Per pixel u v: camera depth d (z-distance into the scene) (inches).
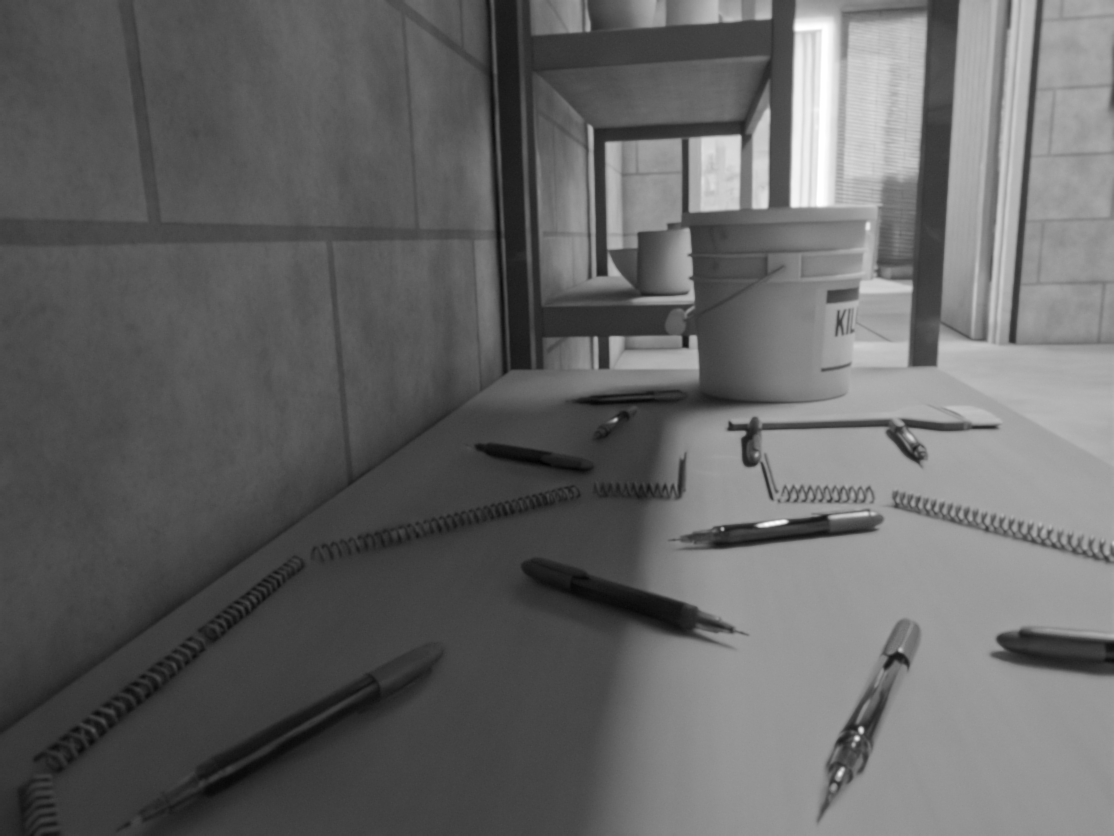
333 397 24.35
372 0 27.16
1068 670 12.94
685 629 14.72
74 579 14.28
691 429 29.91
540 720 12.07
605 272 81.06
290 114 21.76
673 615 14.63
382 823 10.02
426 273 32.57
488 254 42.07
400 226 29.74
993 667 13.10
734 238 32.91
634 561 17.89
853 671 13.13
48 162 13.69
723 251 33.40
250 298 19.85
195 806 10.45
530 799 10.37
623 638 14.46
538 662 13.73
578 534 19.63
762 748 11.25
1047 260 107.44
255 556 18.89
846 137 267.97
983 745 11.15
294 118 21.97
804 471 24.19
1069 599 15.39
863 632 14.39
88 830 10.07
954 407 30.38
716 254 33.48
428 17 32.74
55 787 10.90
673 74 53.22
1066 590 15.77
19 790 10.39
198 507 17.81
